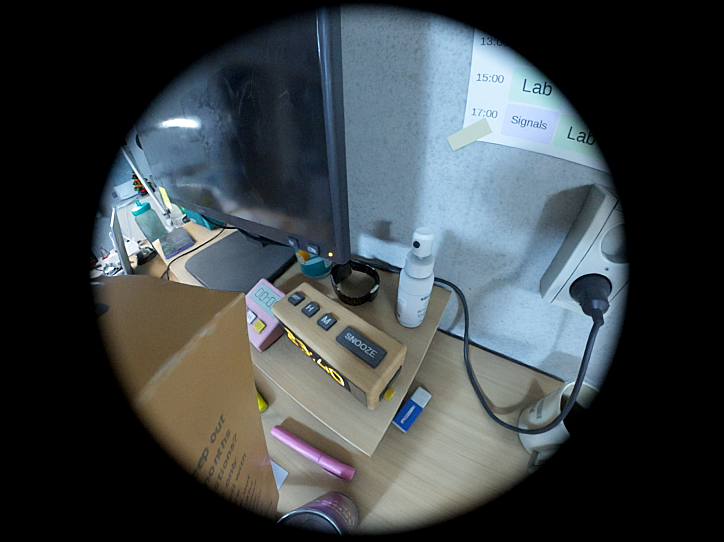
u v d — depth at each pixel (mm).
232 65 110
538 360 270
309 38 80
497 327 284
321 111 102
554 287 170
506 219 196
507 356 304
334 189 129
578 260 144
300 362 213
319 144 115
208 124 159
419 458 208
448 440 220
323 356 156
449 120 172
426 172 217
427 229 171
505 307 257
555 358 248
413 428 236
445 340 331
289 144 126
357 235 339
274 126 123
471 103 151
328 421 167
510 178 172
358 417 169
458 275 273
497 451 199
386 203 272
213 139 167
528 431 181
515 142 150
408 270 189
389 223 289
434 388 274
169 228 754
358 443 152
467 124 164
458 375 284
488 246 225
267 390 283
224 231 464
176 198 319
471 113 157
